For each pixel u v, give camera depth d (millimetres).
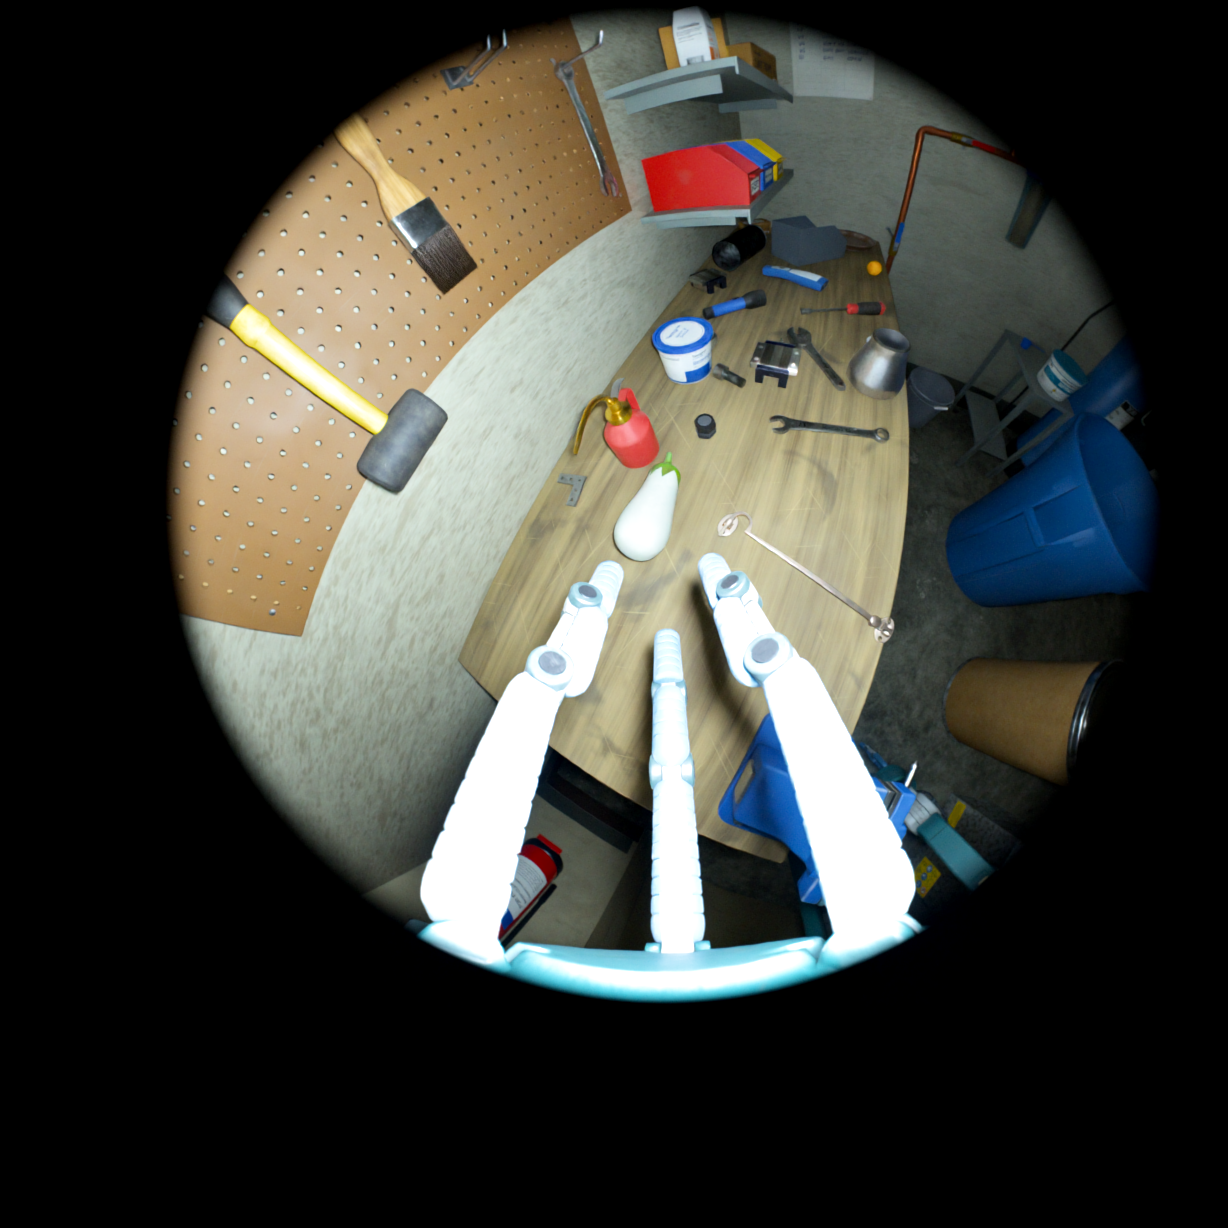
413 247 152
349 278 128
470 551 394
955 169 350
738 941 327
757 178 369
